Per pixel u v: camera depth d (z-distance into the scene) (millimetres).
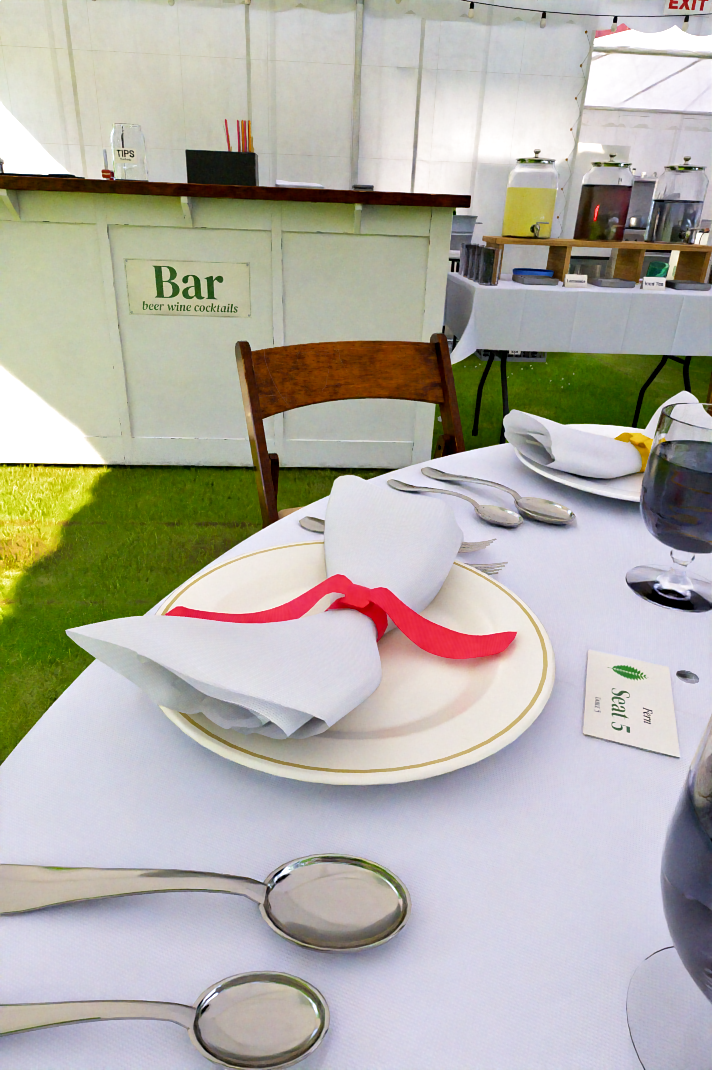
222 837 307
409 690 393
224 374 2673
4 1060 225
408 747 335
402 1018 241
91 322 2559
